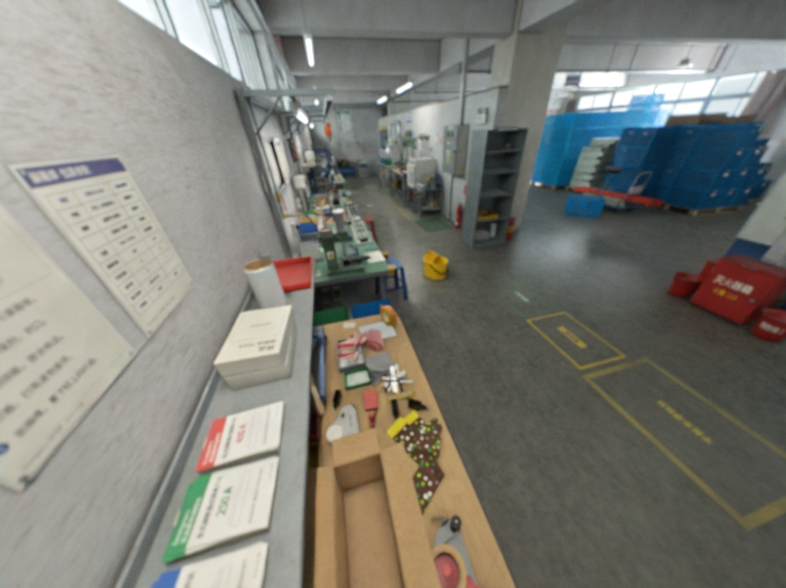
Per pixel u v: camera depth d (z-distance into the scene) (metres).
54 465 0.317
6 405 0.282
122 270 0.459
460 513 0.788
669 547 1.227
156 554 0.399
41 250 0.342
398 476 0.702
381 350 1.386
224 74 1.209
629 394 1.915
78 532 0.329
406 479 0.691
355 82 6.971
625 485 1.441
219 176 0.947
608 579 1.150
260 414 0.564
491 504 1.394
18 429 0.288
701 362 2.134
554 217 5.543
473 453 1.615
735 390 1.906
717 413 1.766
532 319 2.692
